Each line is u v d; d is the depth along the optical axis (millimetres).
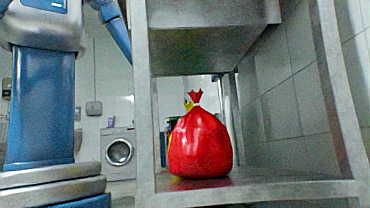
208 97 2459
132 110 5008
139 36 561
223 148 727
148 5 772
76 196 1121
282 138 988
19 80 1413
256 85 1211
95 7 1546
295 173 719
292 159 927
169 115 5052
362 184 538
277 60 990
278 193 519
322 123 746
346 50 646
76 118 4799
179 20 771
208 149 707
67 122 1464
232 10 794
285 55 929
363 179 540
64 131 1445
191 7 783
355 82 623
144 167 505
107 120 4927
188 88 4225
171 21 768
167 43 876
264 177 649
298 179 572
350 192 533
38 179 1072
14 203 1014
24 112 1385
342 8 656
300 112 852
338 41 600
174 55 981
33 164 1347
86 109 4770
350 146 552
